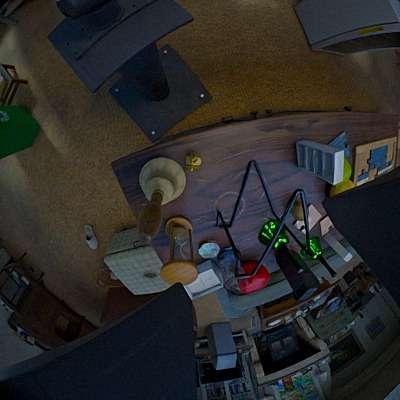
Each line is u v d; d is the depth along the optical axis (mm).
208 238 350
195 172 278
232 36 693
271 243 194
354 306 2731
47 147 840
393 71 644
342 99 938
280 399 1466
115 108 844
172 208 305
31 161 845
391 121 254
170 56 727
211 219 328
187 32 656
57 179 974
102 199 1123
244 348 2392
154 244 340
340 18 286
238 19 617
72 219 1157
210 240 350
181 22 166
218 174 285
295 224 363
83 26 120
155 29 167
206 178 286
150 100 853
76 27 119
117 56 182
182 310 60
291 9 524
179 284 70
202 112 946
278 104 959
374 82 803
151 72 393
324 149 204
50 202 1045
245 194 311
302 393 1402
